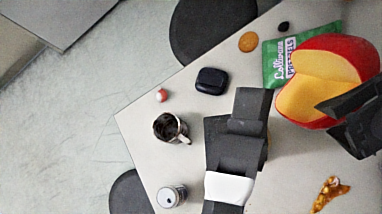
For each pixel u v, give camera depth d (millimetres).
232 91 727
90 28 1677
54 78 1841
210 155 374
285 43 634
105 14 1624
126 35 1590
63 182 1939
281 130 693
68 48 1762
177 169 821
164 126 795
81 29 1615
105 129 1738
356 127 378
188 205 823
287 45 631
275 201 724
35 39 1657
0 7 1291
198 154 788
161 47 1517
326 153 662
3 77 1941
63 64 1795
